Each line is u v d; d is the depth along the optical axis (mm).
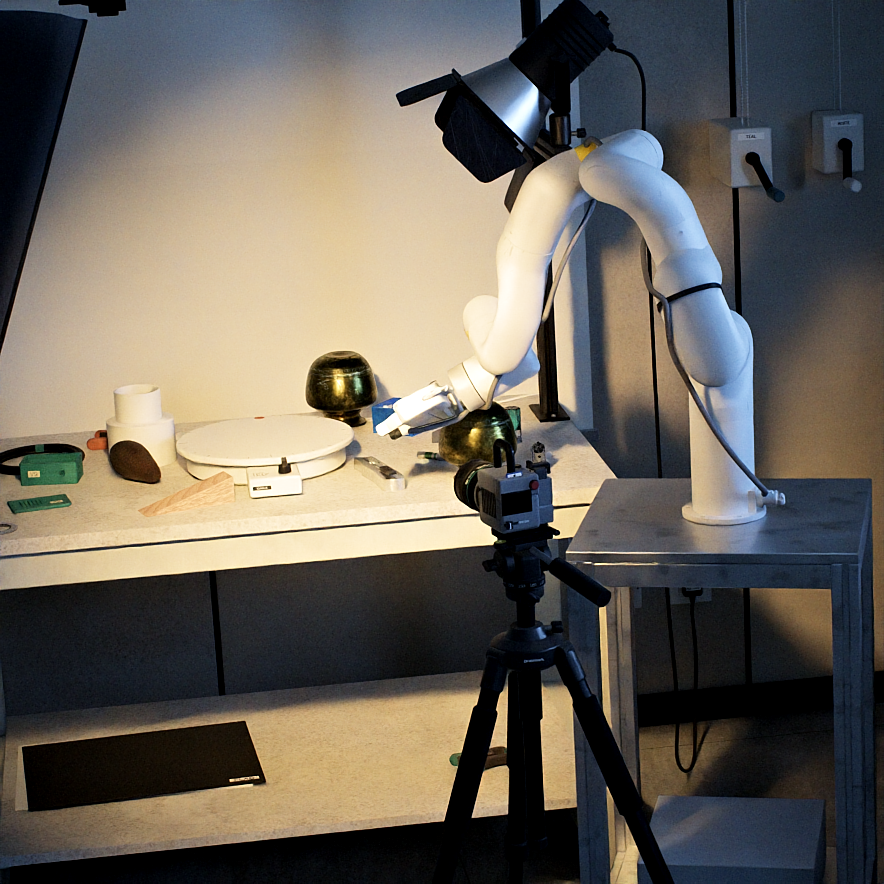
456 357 4938
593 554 3811
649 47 4930
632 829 3551
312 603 5102
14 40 3693
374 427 4630
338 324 4890
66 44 3736
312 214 4835
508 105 4245
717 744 5136
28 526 4165
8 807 4429
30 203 3732
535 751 3580
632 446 5116
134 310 4832
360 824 4297
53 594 5024
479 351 4018
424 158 4839
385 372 4925
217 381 4884
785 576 3765
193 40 4729
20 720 4841
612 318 5048
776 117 4998
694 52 4945
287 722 4755
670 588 5163
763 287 5075
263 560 4173
